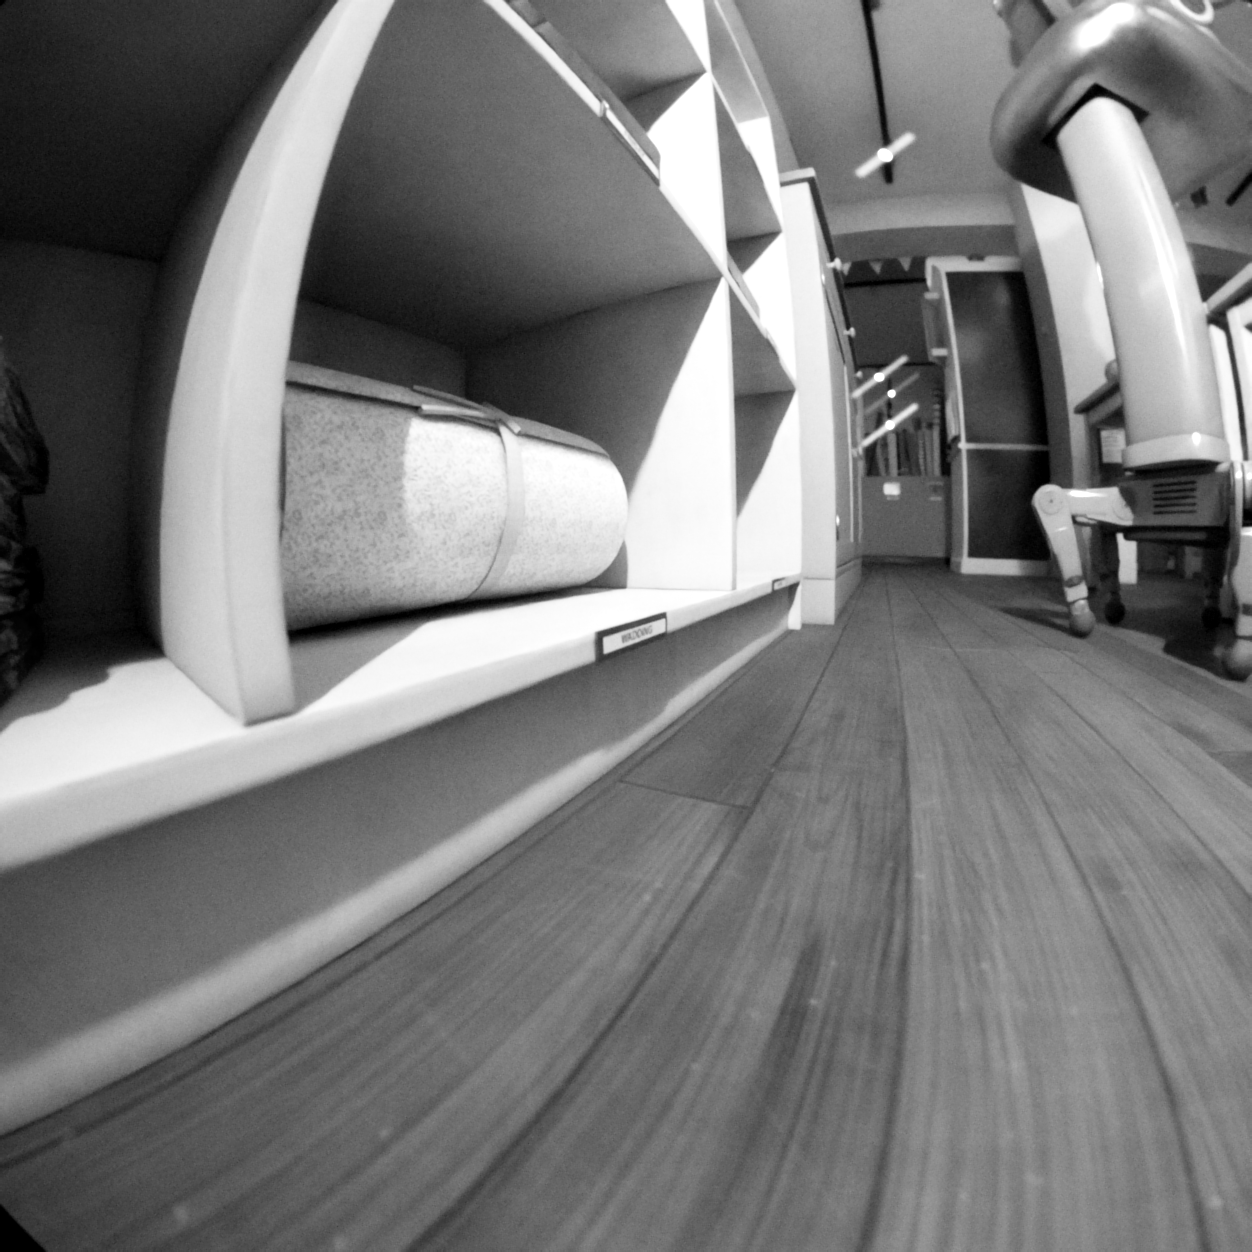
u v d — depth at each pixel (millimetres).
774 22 1099
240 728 88
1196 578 2464
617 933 148
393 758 148
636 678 309
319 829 119
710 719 373
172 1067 52
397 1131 63
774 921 152
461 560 264
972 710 353
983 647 584
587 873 184
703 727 356
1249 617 282
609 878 181
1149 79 208
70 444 175
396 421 211
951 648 589
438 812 165
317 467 169
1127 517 523
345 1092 70
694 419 419
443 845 166
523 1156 64
